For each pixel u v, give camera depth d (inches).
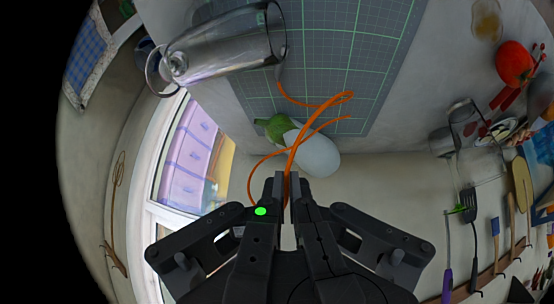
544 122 5.11
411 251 2.08
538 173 12.70
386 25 5.06
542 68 3.27
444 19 4.31
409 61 6.60
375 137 13.29
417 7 4.12
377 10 4.55
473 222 11.34
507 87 5.99
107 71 11.45
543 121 5.22
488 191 13.57
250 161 16.60
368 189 15.05
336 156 11.34
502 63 4.14
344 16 4.88
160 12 3.00
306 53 6.38
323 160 10.66
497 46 4.31
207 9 3.84
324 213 3.33
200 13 3.88
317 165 10.66
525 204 9.44
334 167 11.35
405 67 6.95
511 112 8.79
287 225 13.63
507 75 4.15
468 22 3.99
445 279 8.41
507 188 13.17
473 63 5.83
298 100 9.10
